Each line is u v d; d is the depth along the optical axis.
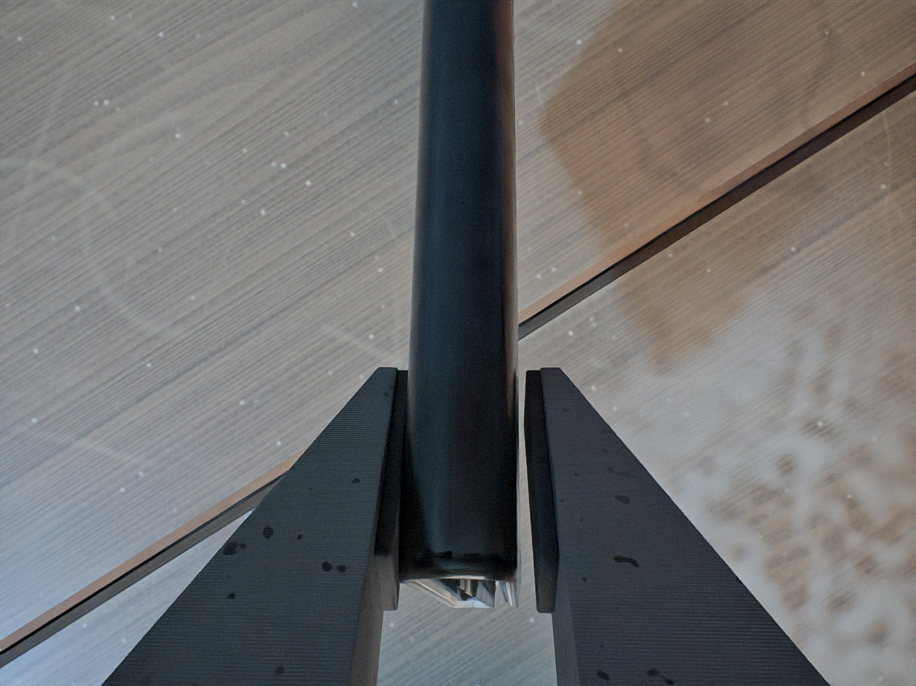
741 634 0.071
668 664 0.068
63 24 0.223
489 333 0.097
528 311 0.226
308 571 0.078
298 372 0.224
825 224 0.225
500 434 0.093
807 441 0.225
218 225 0.224
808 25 0.225
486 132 0.107
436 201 0.104
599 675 0.068
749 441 0.225
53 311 0.224
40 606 0.224
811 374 0.225
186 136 0.224
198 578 0.078
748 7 0.224
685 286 0.225
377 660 0.087
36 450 0.224
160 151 0.224
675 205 0.225
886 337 0.225
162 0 0.223
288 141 0.224
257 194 0.224
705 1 0.224
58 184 0.224
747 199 0.225
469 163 0.105
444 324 0.097
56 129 0.223
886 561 0.226
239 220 0.224
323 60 0.224
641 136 0.225
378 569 0.086
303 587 0.077
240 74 0.224
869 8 0.225
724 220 0.225
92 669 0.224
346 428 0.098
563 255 0.225
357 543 0.081
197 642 0.072
